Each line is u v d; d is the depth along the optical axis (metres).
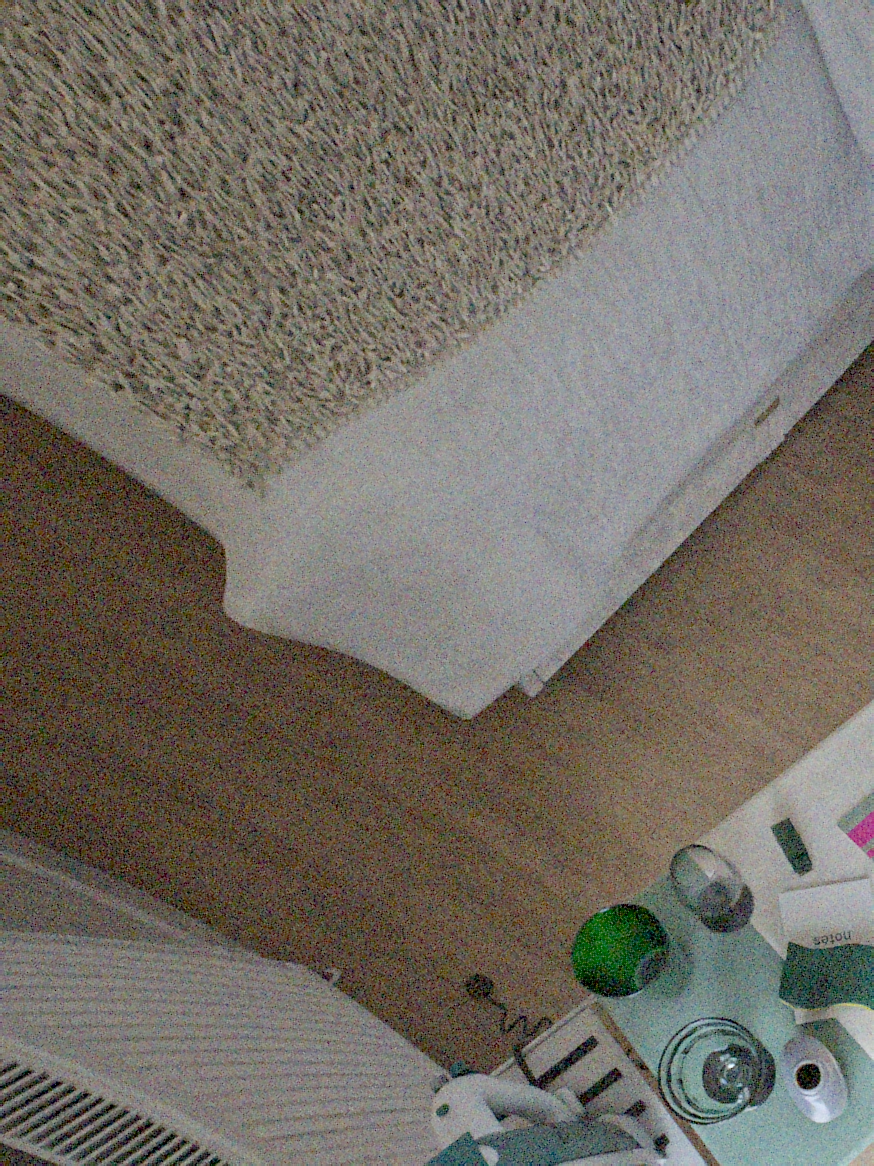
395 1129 1.152
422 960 1.736
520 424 1.416
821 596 2.058
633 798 1.865
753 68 1.590
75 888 1.688
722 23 1.596
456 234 1.471
